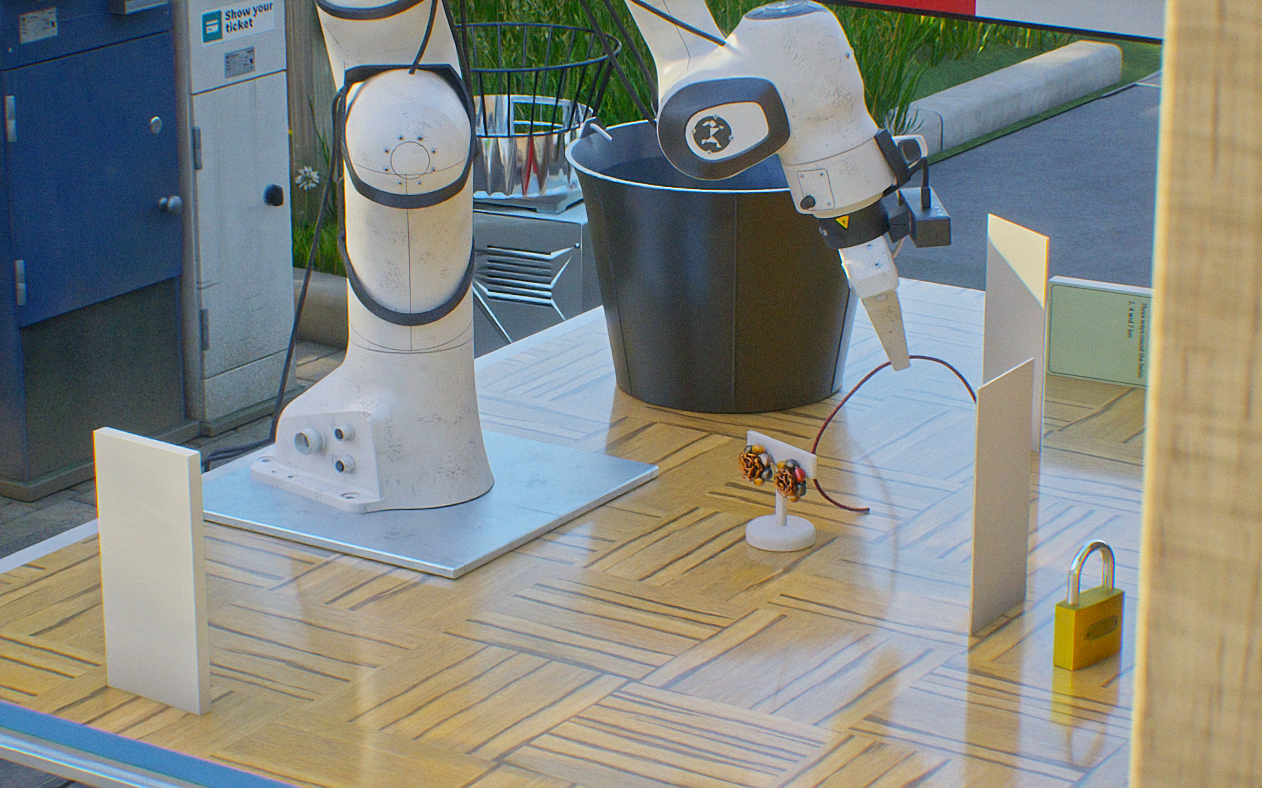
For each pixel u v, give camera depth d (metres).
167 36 5.590
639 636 2.650
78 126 5.448
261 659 2.606
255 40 5.765
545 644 2.634
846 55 2.790
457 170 2.779
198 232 5.731
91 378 5.598
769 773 2.394
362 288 2.882
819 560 2.814
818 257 3.151
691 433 3.144
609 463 3.029
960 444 3.109
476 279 5.149
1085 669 2.580
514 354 3.403
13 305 5.414
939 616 2.689
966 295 3.597
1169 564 0.647
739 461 3.064
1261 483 0.631
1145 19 4.903
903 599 2.725
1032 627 2.665
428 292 2.869
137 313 5.667
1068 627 2.569
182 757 2.434
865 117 2.811
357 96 2.833
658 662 2.597
